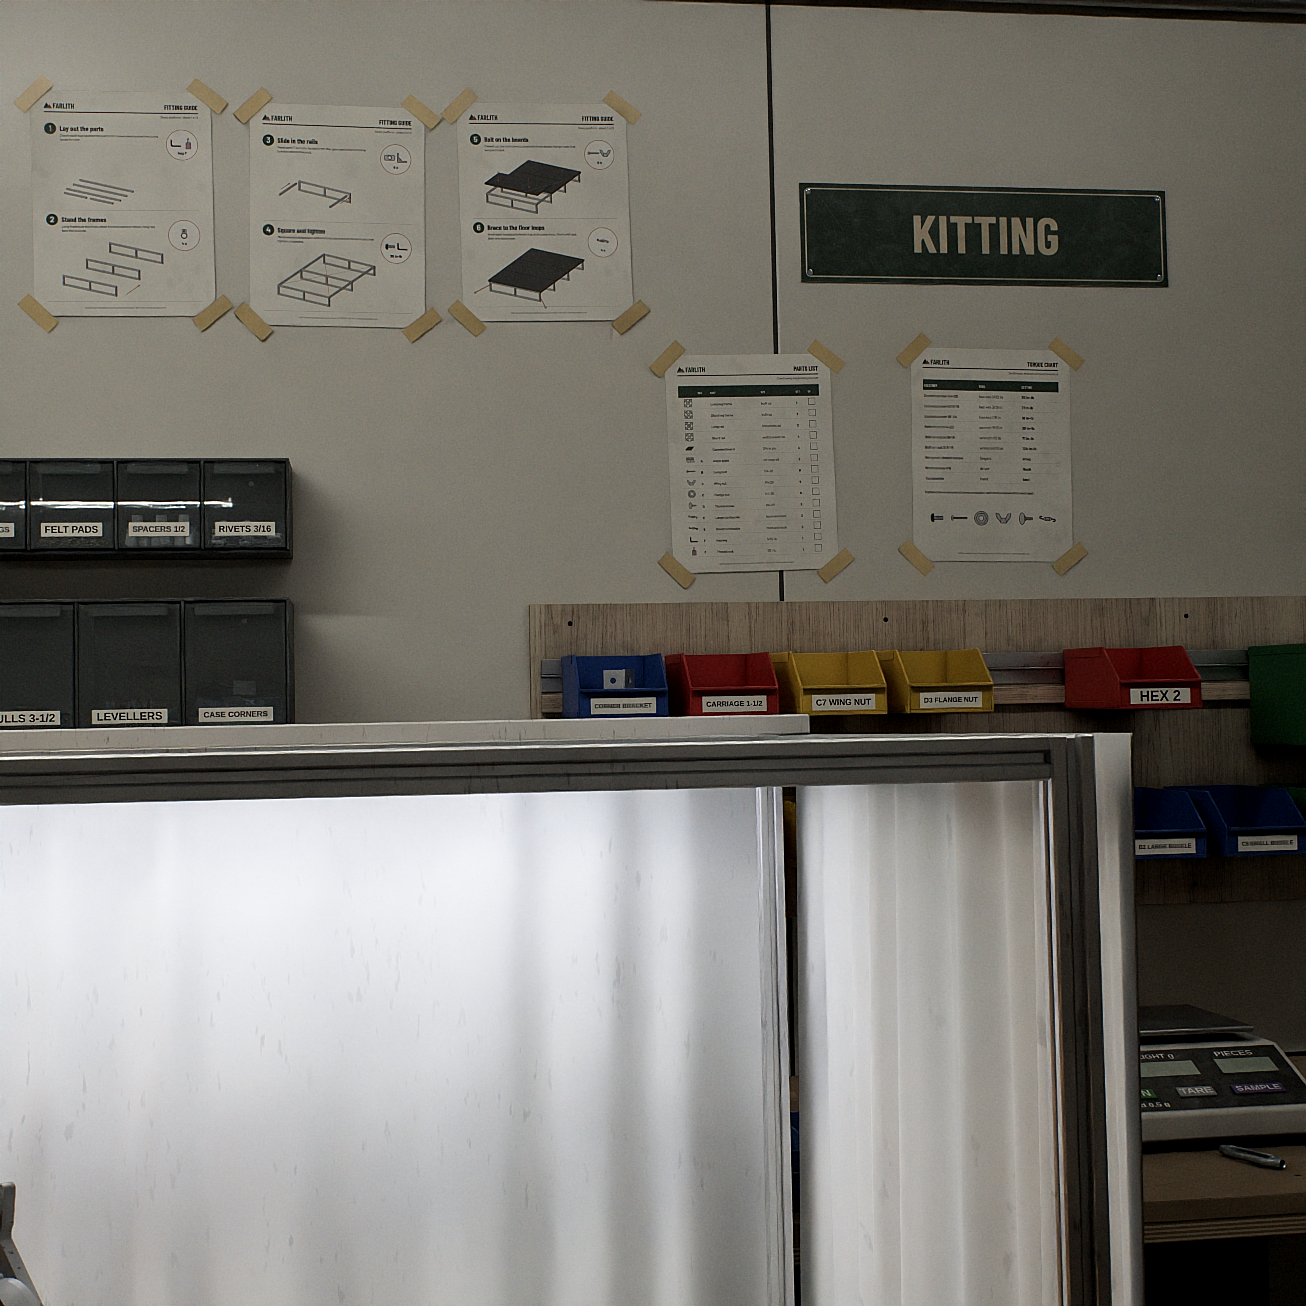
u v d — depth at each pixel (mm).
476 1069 1590
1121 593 2496
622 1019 1610
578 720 1456
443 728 1445
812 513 2439
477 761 802
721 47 2453
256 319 2347
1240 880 2481
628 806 1625
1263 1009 2497
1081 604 2467
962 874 1097
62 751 1535
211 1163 1576
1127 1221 850
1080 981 831
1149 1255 1775
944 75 2495
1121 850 845
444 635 2365
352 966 1597
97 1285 1561
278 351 2352
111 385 2320
